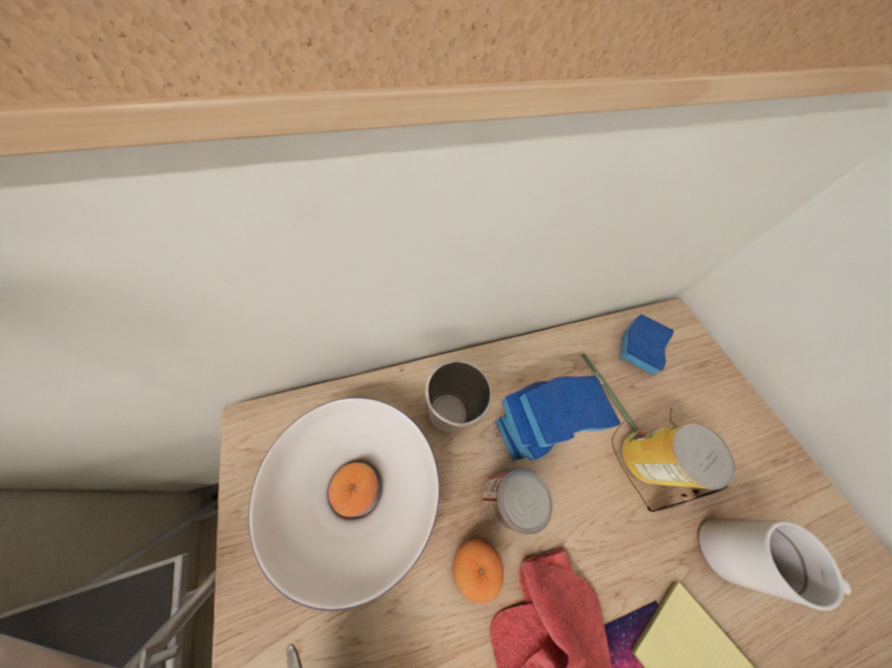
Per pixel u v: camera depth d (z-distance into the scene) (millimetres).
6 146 135
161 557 798
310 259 269
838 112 301
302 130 163
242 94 147
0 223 177
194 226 212
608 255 419
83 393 345
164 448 570
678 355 563
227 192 199
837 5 194
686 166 306
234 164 186
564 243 362
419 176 229
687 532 420
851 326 437
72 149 143
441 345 524
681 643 355
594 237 370
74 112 132
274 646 334
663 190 329
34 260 201
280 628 341
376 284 327
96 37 120
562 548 397
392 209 248
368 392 482
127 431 463
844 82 244
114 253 213
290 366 432
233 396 463
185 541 893
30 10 110
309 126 162
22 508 535
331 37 139
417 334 460
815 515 444
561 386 369
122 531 708
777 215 462
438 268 334
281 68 143
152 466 641
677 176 315
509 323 526
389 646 341
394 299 362
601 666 317
